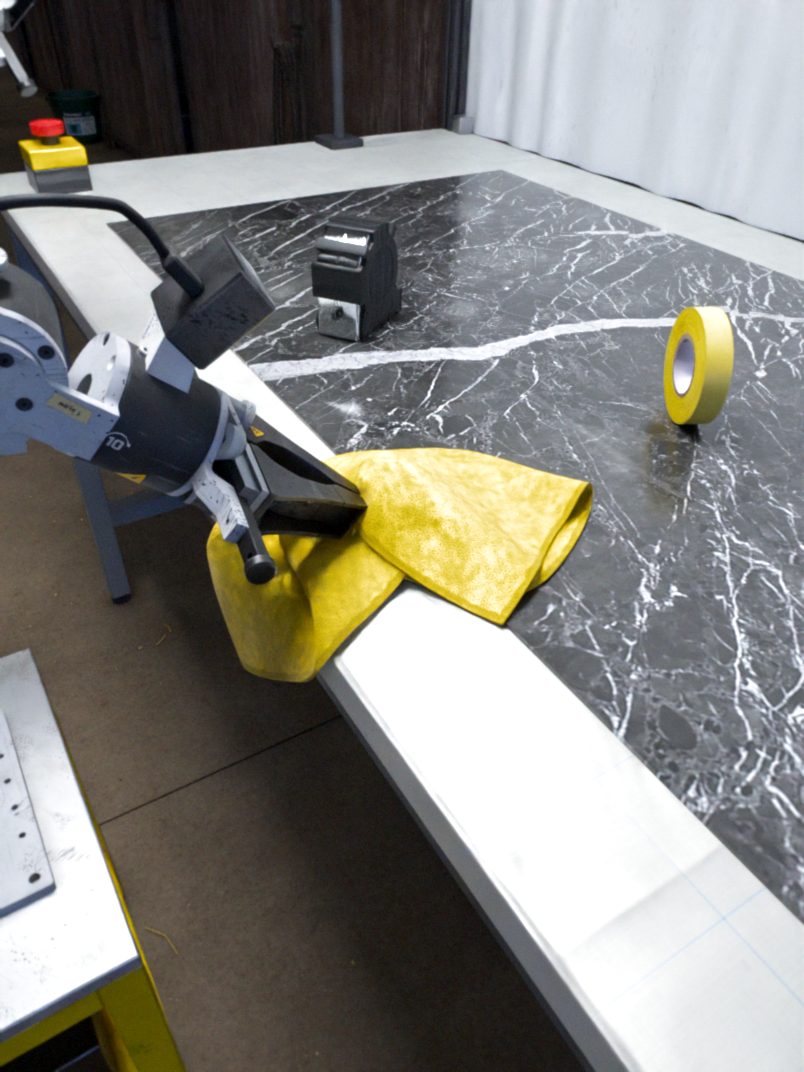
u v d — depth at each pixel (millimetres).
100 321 711
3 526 1745
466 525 436
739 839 315
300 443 553
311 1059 941
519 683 382
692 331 547
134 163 1169
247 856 1143
